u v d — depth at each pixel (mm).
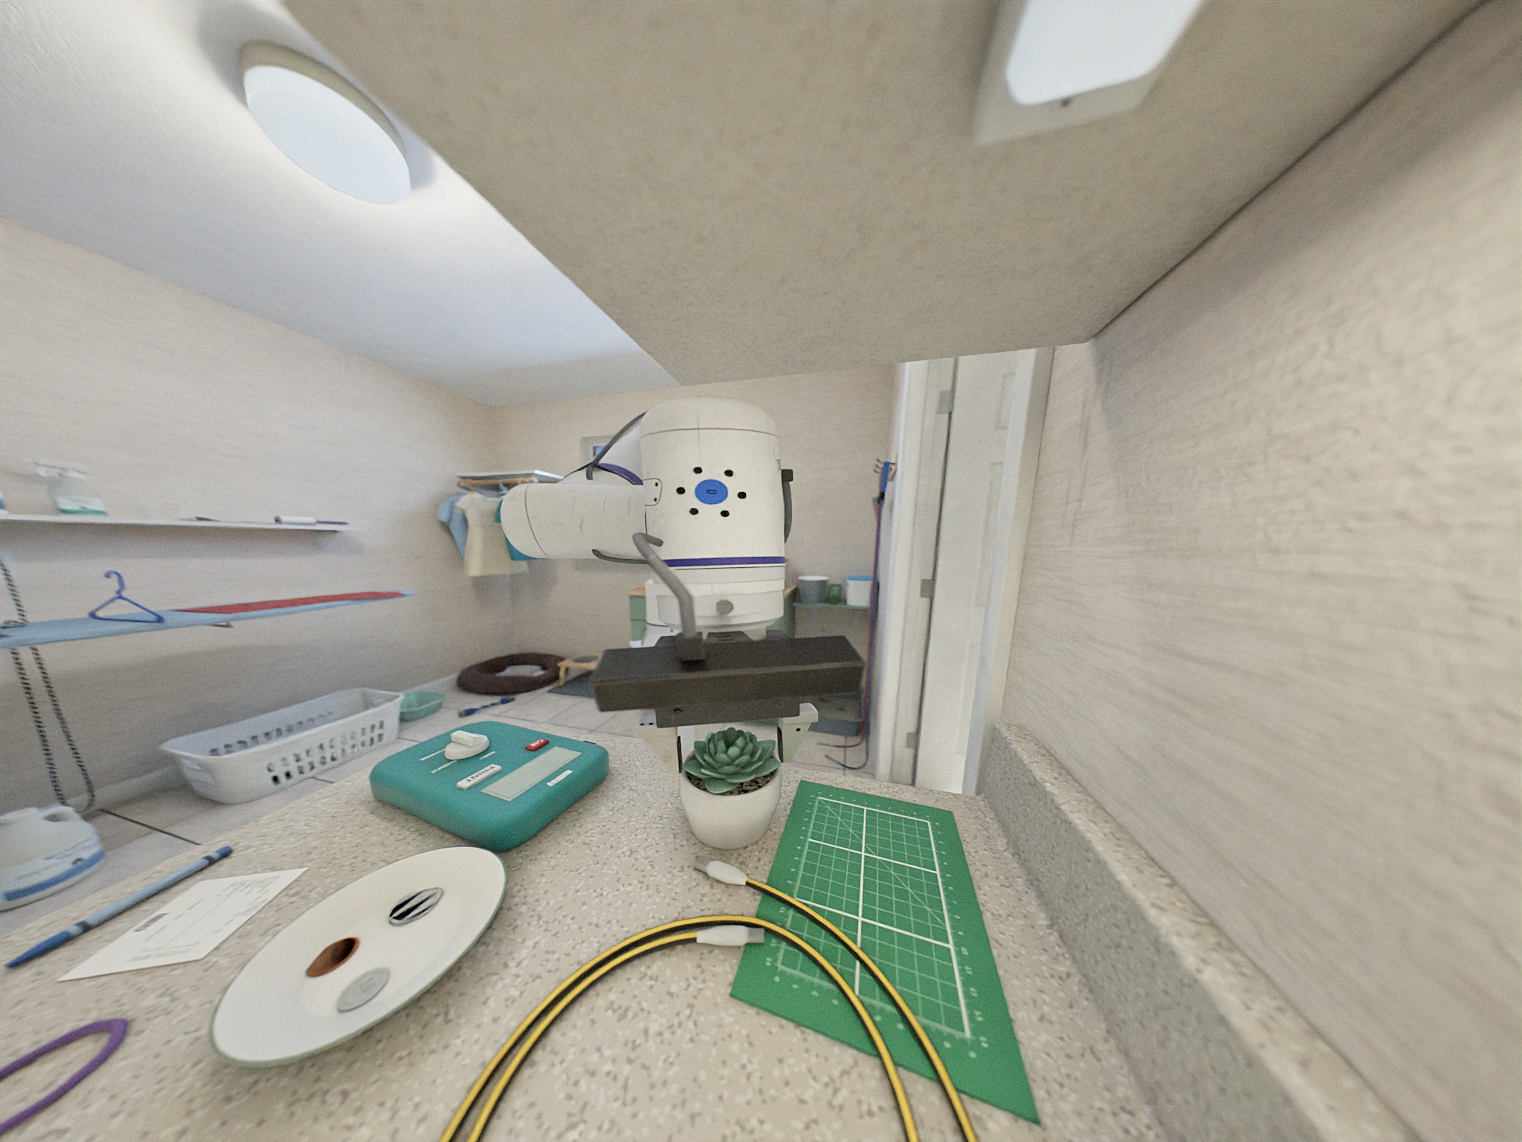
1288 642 131
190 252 1190
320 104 722
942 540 1196
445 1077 157
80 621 1055
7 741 1113
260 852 269
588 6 98
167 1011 178
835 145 132
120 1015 176
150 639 1332
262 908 228
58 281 1145
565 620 2660
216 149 876
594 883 247
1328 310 126
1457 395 97
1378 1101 101
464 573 2172
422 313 1496
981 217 160
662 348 269
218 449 1449
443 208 1025
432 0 97
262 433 1554
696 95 117
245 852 269
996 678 359
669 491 228
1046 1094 153
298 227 1091
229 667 1507
